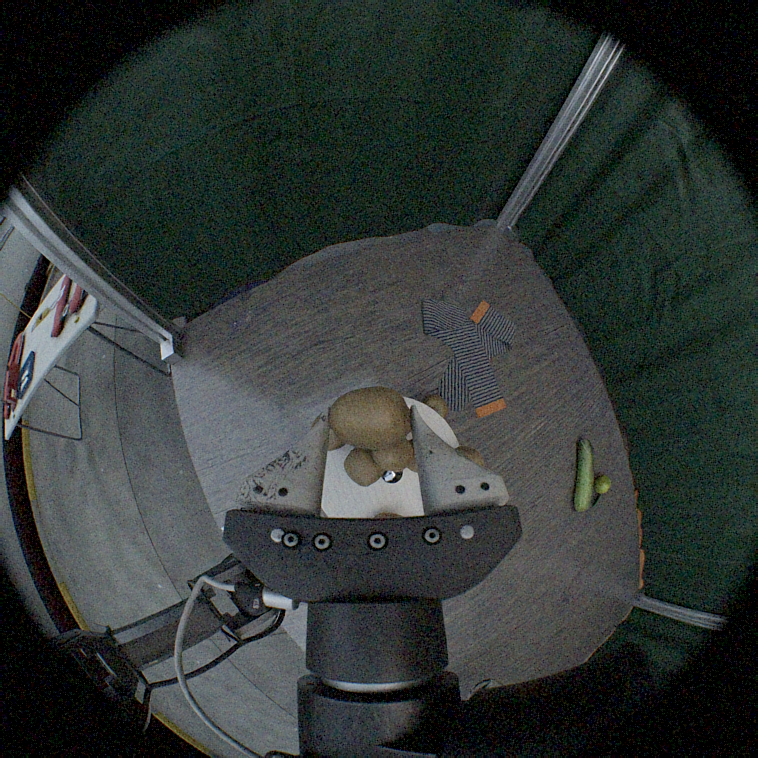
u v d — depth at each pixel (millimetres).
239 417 395
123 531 811
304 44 74
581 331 740
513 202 483
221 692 515
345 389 427
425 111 222
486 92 189
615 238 309
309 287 470
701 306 169
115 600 580
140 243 212
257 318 443
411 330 467
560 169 323
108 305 212
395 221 481
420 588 66
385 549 78
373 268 496
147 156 112
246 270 420
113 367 1064
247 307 446
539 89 150
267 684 652
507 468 420
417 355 456
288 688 666
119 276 214
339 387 427
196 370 404
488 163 360
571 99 140
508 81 152
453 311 481
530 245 574
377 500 309
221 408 394
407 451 269
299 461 117
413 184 389
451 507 102
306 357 434
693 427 242
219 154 176
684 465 259
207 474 361
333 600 62
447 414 399
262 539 77
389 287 487
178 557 862
